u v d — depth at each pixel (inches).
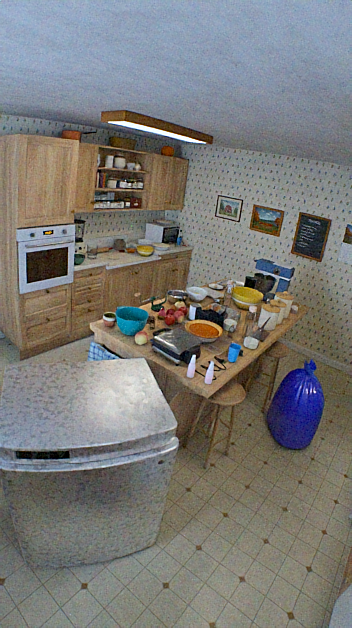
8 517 65.43
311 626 50.68
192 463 89.88
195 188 178.52
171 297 102.76
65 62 45.19
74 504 47.98
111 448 46.64
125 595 53.96
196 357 73.73
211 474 86.68
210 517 73.56
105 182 144.23
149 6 25.86
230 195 166.09
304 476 87.57
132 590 55.06
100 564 59.32
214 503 77.62
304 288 152.26
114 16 28.51
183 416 89.74
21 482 43.64
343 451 97.74
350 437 104.29
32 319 120.18
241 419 110.02
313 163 135.15
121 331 81.99
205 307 99.94
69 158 108.62
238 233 168.45
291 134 85.18
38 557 53.31
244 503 78.12
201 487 82.17
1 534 61.21
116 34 33.31
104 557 58.23
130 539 58.39
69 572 56.60
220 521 72.64
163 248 168.46
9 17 29.18
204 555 63.85
